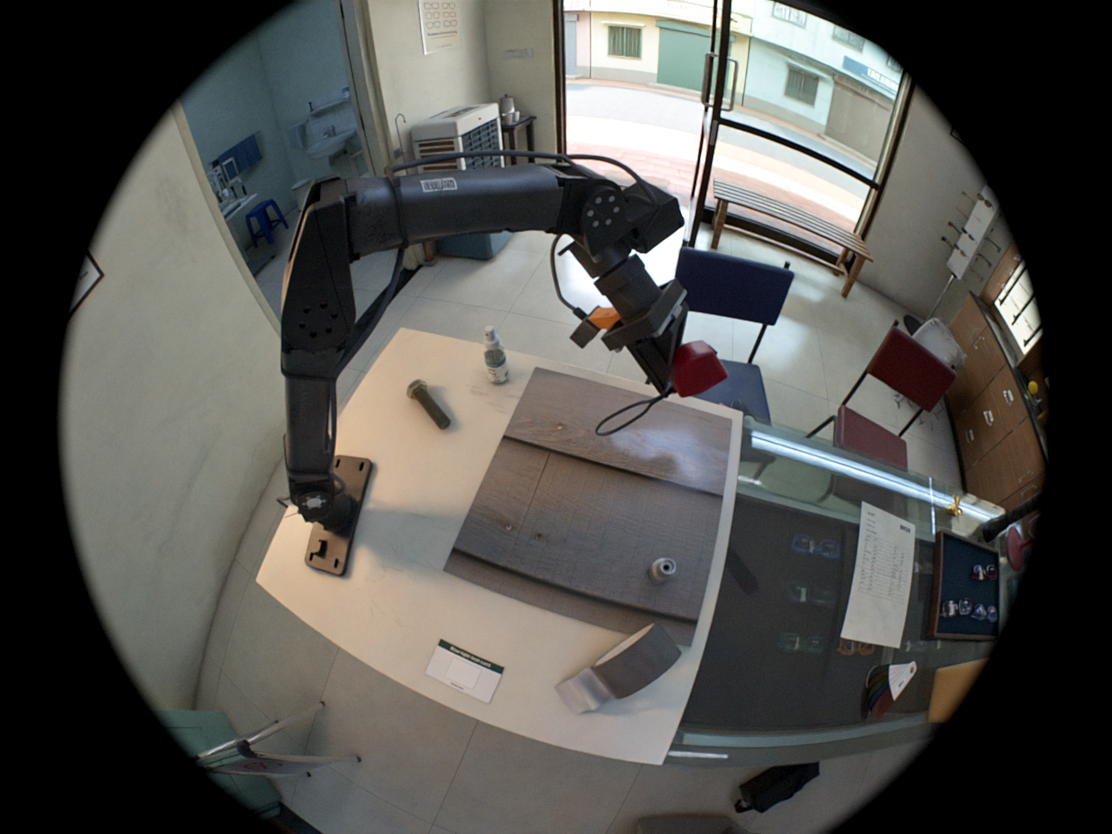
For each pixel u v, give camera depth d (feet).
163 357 2.589
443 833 2.289
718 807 2.387
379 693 3.427
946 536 1.350
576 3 19.303
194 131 4.708
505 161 8.567
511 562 1.562
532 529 1.640
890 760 1.964
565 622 1.427
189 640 2.932
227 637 3.473
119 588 1.804
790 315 6.663
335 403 1.034
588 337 1.532
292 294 0.702
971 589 1.099
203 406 3.424
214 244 2.847
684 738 1.128
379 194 0.698
